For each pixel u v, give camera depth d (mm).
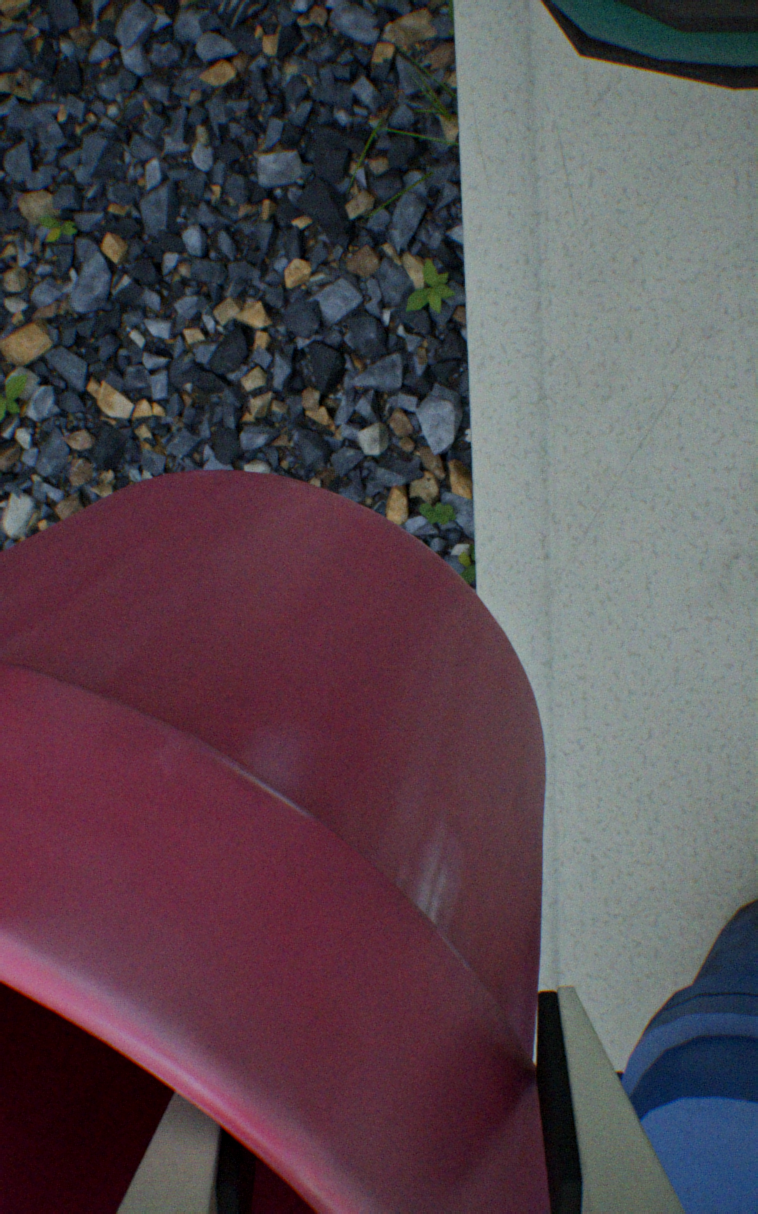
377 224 1277
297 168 1286
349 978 174
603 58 265
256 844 178
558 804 510
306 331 1306
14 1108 285
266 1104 159
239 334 1327
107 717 182
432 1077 176
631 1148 162
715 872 496
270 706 211
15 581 229
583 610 493
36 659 204
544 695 503
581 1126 166
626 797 501
